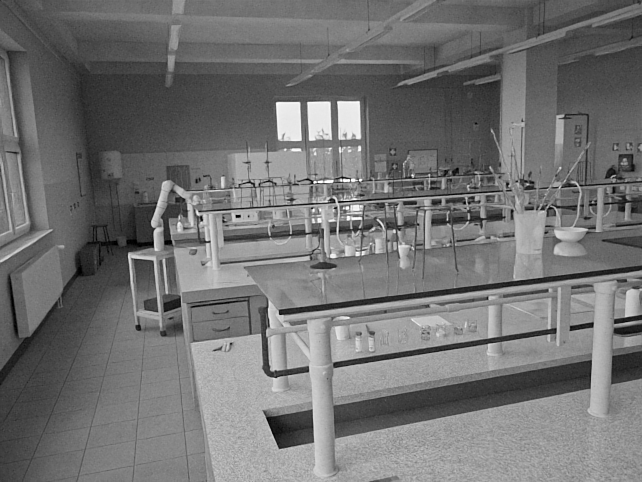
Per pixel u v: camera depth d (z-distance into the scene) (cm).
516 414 174.4
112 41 940.5
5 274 478.6
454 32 982.3
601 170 1051.7
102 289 756.9
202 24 849.0
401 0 761.2
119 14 674.9
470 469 145.5
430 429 167.3
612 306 165.0
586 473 141.6
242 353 239.4
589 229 580.2
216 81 1177.3
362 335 256.5
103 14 671.9
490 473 143.3
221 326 371.8
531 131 858.6
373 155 1307.3
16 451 333.2
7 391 423.5
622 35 978.3
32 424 367.3
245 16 713.6
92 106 1114.0
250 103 1205.1
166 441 337.6
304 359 229.3
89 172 1111.9
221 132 1196.3
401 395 199.9
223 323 371.9
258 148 1224.9
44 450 333.0
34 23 698.7
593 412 172.2
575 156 1114.1
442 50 1093.8
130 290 743.9
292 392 197.6
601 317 166.1
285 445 180.3
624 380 219.0
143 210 1113.9
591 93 1059.1
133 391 413.8
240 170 871.1
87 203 1041.2
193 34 913.6
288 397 193.6
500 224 611.2
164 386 420.6
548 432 162.6
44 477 304.0
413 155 1336.1
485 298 430.5
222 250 513.8
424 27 814.7
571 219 628.1
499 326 222.8
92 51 935.1
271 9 721.8
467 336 249.2
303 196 907.1
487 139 1390.6
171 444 333.8
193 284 377.2
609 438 157.9
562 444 155.8
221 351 241.8
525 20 830.4
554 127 869.9
